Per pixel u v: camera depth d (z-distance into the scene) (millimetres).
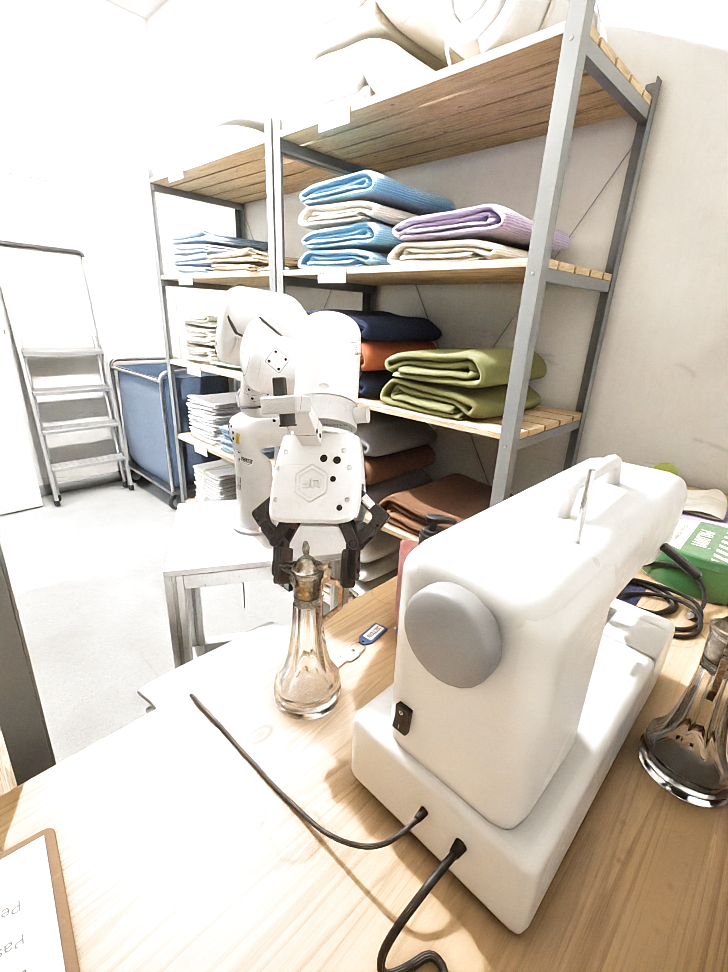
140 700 1484
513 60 1001
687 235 1225
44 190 2595
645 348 1343
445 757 354
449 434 1882
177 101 2688
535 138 1425
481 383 1219
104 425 2935
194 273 2133
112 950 334
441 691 341
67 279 2774
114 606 1934
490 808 333
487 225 1122
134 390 2866
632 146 1253
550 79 1073
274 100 1762
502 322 1622
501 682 300
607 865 397
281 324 678
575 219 1396
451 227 1169
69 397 2944
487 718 316
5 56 2364
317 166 1672
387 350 1549
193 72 2525
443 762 357
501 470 1195
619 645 532
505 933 351
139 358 3117
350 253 1435
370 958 334
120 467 3098
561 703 317
